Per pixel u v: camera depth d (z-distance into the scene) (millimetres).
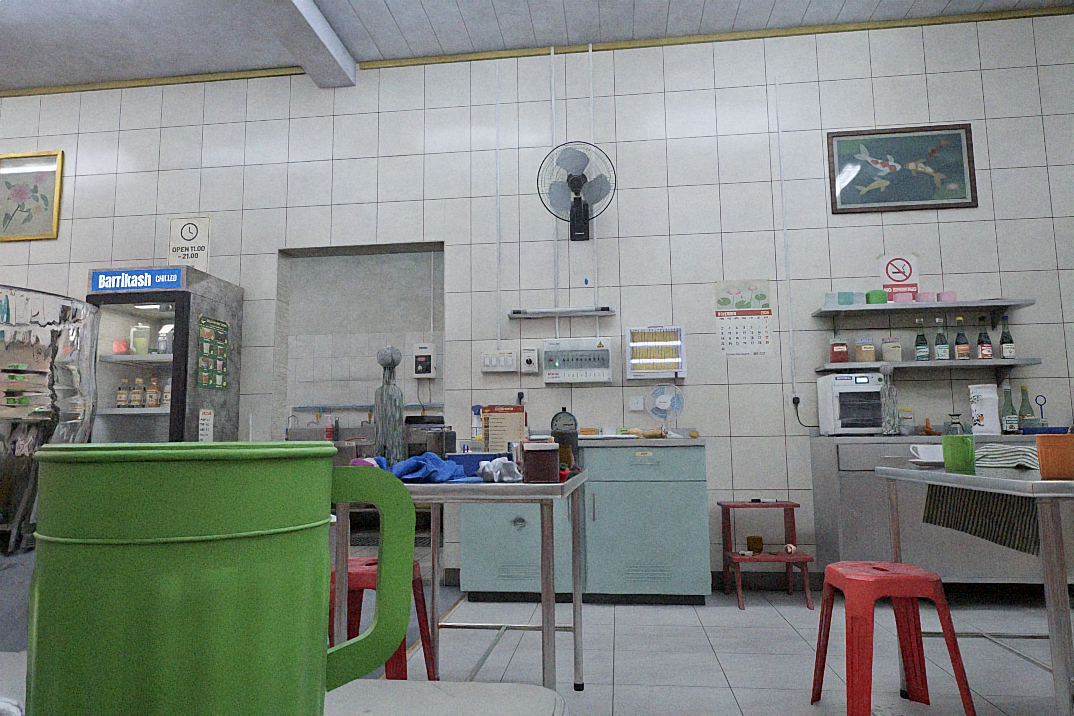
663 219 4252
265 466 194
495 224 4380
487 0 3974
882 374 3612
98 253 4698
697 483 3619
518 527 3706
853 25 4228
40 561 188
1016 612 3385
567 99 4416
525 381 4242
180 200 4668
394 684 294
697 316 4160
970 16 4148
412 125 4526
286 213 4565
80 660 176
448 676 2561
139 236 4675
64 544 181
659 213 4260
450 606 3643
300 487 204
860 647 1995
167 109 4760
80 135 4821
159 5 3993
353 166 4544
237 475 188
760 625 3206
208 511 184
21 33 4248
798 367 4055
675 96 4332
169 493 181
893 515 2356
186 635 179
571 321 4249
